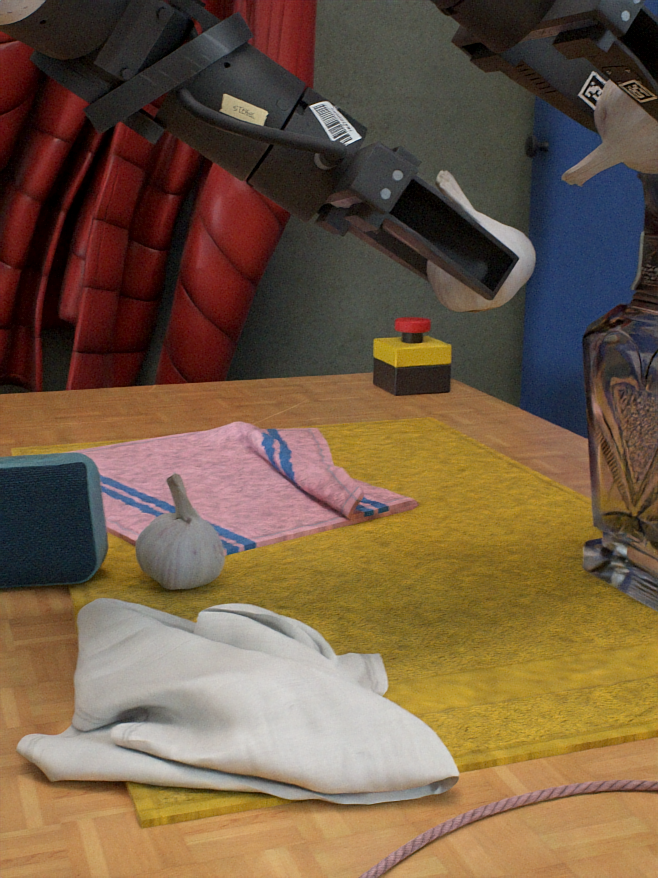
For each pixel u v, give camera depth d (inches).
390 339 55.58
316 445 44.13
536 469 42.59
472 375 74.99
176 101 23.23
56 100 57.86
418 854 19.94
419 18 68.69
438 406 52.06
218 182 59.07
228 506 36.94
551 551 33.83
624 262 60.91
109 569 32.07
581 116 27.93
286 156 23.57
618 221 61.17
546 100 28.23
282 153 23.55
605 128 26.69
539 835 20.51
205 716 22.21
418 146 70.43
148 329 64.68
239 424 44.11
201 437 44.84
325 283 70.55
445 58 69.72
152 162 61.80
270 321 70.02
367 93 68.73
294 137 21.90
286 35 58.00
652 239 29.01
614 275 61.86
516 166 72.69
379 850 20.04
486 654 27.15
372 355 72.55
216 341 61.50
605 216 62.27
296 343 70.84
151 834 20.41
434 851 20.02
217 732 21.95
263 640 24.68
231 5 60.39
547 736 23.51
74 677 25.09
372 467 41.98
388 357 54.31
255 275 60.50
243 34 23.37
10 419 48.90
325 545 34.10
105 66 22.60
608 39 23.57
